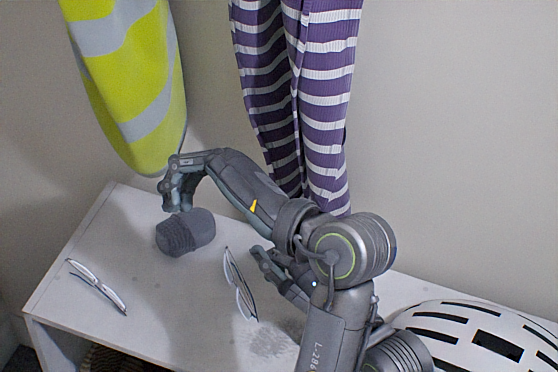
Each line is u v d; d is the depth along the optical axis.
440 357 1.563
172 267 1.814
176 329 1.739
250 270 1.804
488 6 1.362
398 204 1.698
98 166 1.951
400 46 1.466
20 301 2.451
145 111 1.531
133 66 1.468
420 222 1.707
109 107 1.502
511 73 1.423
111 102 1.492
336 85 1.386
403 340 1.505
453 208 1.654
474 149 1.548
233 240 1.844
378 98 1.551
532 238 1.631
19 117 1.940
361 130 1.612
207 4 1.554
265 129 1.570
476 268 1.733
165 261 1.822
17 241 2.262
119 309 1.767
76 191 2.038
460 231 1.685
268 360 1.699
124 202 1.903
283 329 1.732
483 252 1.698
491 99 1.469
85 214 2.082
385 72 1.510
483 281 1.749
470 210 1.642
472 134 1.528
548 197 1.557
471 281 1.761
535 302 1.734
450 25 1.407
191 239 1.800
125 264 1.821
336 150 1.462
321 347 1.237
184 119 1.689
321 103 1.398
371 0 1.429
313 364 1.246
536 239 1.629
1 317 2.488
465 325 1.581
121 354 2.076
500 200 1.600
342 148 1.576
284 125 1.577
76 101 1.840
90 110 1.842
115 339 1.732
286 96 1.538
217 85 1.668
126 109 1.506
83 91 1.813
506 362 1.542
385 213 1.725
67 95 1.838
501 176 1.564
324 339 1.234
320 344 1.238
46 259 2.267
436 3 1.391
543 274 1.679
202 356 1.707
